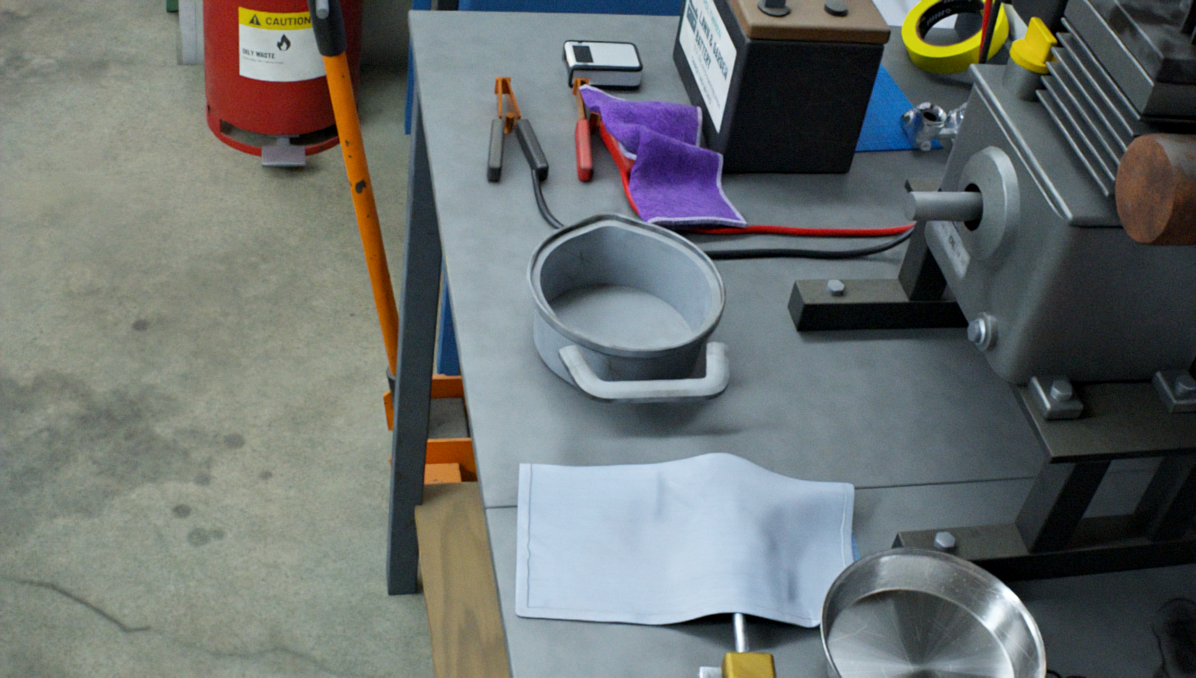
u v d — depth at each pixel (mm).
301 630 1938
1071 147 912
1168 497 973
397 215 2625
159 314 2354
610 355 1049
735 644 906
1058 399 928
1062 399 927
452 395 2165
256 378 2277
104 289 2381
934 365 1156
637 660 909
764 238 1250
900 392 1127
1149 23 820
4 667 1820
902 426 1099
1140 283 902
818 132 1299
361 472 2163
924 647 929
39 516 2013
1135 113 822
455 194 1239
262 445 2175
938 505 1042
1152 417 946
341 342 2363
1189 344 951
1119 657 956
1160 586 1008
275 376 2286
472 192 1244
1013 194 914
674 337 1134
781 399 1104
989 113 949
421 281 1634
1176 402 944
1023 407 943
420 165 1527
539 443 1038
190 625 1917
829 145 1311
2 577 1925
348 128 1732
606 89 1389
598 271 1162
